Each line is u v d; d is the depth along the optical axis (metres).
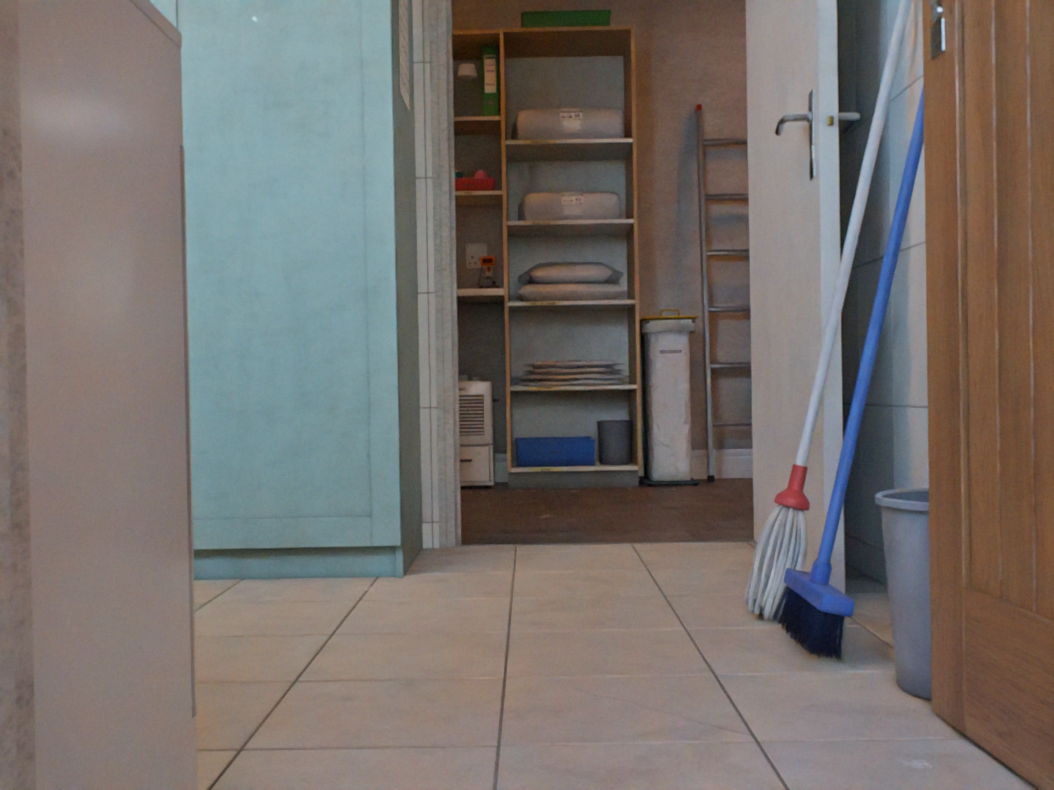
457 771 1.355
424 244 3.227
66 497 0.877
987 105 1.355
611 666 1.845
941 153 1.472
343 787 1.307
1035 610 1.260
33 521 0.818
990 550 1.369
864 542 2.681
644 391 5.392
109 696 0.958
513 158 5.317
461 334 5.438
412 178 3.131
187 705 1.172
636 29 5.416
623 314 5.406
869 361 1.944
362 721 1.566
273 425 2.721
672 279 5.429
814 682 1.726
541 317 5.409
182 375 1.175
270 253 2.716
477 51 5.281
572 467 5.016
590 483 5.073
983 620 1.372
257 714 1.607
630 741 1.456
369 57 2.700
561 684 1.739
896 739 1.450
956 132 1.424
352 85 2.710
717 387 5.434
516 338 5.411
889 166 2.442
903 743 1.429
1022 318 1.276
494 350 5.438
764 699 1.638
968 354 1.422
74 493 0.892
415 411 3.099
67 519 0.878
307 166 2.713
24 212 0.812
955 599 1.454
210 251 2.716
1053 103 1.197
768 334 2.932
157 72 1.112
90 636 0.919
